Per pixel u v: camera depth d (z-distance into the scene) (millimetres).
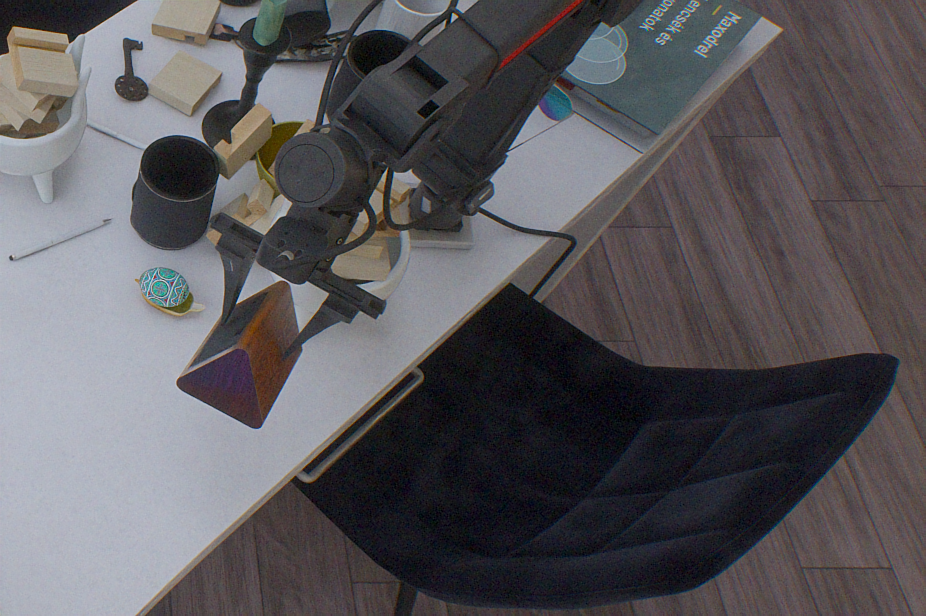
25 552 1131
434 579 1274
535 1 895
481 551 1325
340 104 1321
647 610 1765
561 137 1350
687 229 2161
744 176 2231
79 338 1201
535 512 1356
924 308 2064
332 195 863
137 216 1246
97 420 1150
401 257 1110
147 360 1186
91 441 1140
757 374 1248
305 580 1792
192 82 1371
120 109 1375
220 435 1139
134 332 1205
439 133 899
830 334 2035
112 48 1431
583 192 1305
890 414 1948
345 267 1083
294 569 1802
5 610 1150
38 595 1121
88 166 1327
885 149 2267
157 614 1763
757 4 2491
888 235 2153
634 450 1338
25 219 1286
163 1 1449
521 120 1041
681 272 2108
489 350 1516
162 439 1137
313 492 1407
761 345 2023
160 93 1370
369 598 1776
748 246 2139
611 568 1055
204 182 1240
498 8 900
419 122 874
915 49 2416
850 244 2141
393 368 1180
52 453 1142
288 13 1362
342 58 1403
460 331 1530
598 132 1354
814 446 1043
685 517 1068
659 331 2039
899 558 1809
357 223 1045
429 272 1245
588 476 1367
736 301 2073
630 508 1208
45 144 1194
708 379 1316
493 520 1370
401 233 1126
